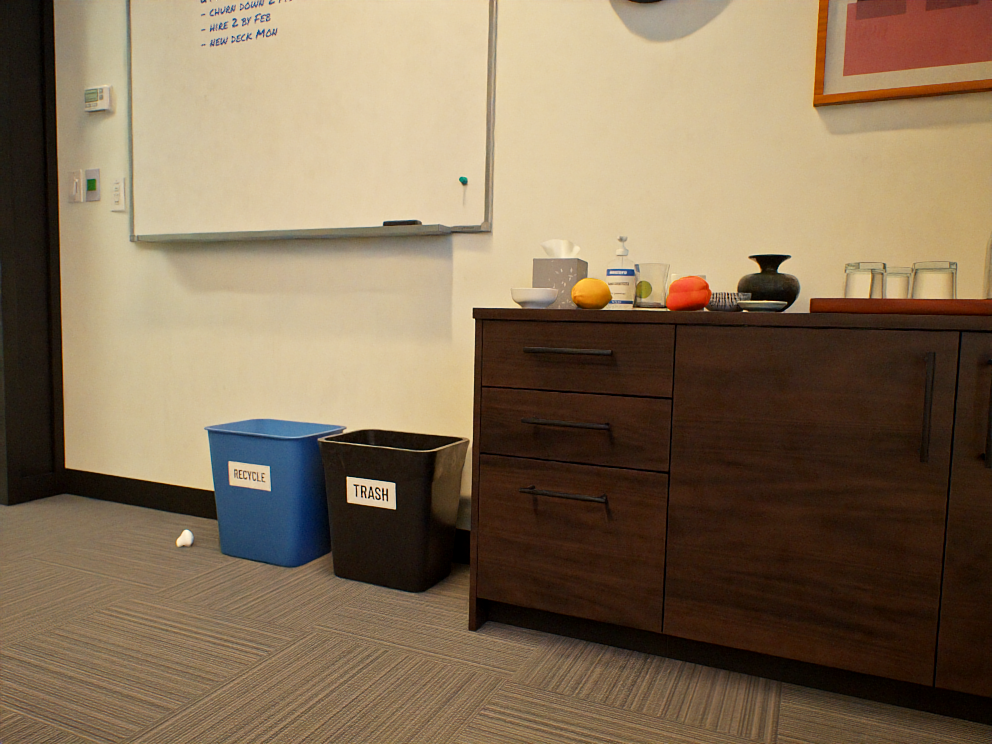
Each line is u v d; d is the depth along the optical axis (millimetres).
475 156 1988
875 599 1303
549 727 1263
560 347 1515
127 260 2577
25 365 2640
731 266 1747
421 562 1854
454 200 2023
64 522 2411
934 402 1245
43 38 2622
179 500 2546
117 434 2656
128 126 2508
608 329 1471
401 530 1853
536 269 1761
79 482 2754
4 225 2527
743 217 1729
